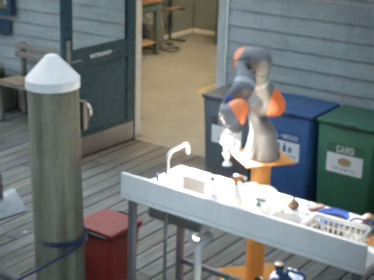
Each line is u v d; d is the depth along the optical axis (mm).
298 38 6952
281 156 5220
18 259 5831
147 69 11387
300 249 3977
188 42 13178
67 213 4564
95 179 7345
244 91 4666
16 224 6407
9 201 5460
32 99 4384
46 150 4432
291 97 6822
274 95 4977
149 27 12542
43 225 4596
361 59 6612
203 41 13259
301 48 6948
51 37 8899
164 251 4659
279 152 5191
